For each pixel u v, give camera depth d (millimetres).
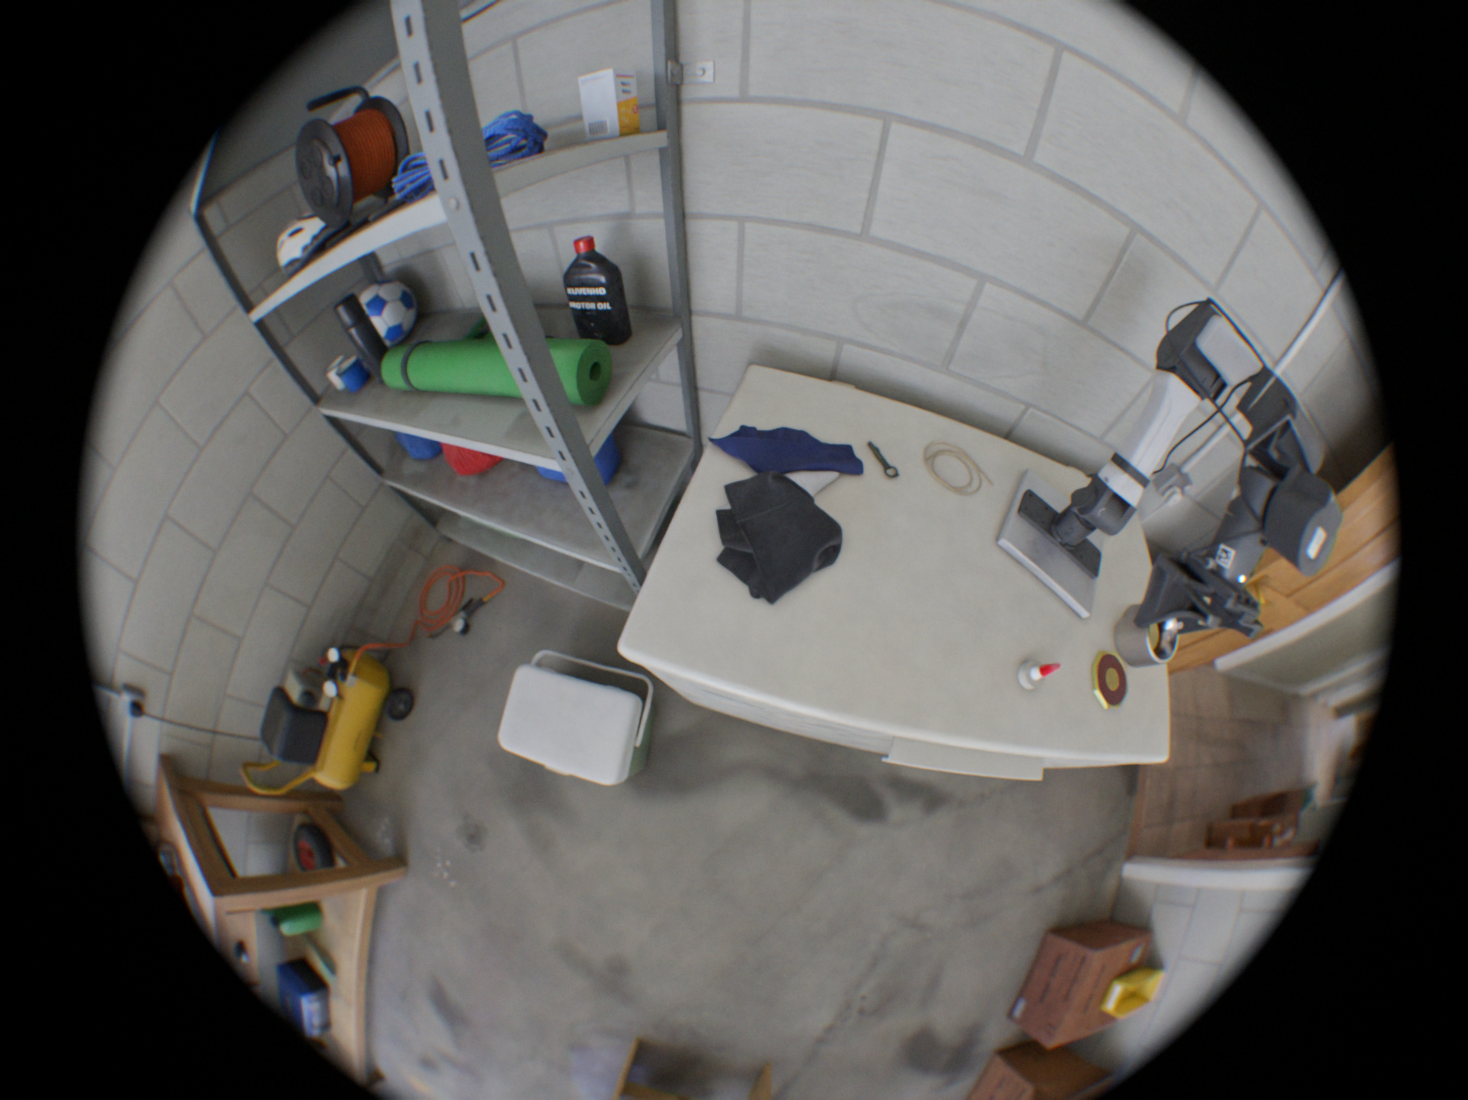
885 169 383
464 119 128
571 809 986
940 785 1035
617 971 690
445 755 1017
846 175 412
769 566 478
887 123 315
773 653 443
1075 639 441
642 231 588
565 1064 393
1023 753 373
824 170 415
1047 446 700
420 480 1013
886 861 914
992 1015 474
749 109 346
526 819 948
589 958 706
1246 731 816
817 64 256
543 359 377
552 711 850
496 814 941
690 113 364
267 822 428
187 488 284
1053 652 434
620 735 833
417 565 1350
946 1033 471
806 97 310
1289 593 287
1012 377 609
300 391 620
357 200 274
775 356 788
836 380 791
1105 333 429
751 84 306
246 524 519
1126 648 268
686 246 603
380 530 1111
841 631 457
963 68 190
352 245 214
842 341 703
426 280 746
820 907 843
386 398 643
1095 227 295
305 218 285
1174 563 210
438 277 736
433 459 1058
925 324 601
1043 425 662
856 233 498
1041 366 557
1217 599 167
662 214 549
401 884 704
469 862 828
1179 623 232
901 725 398
